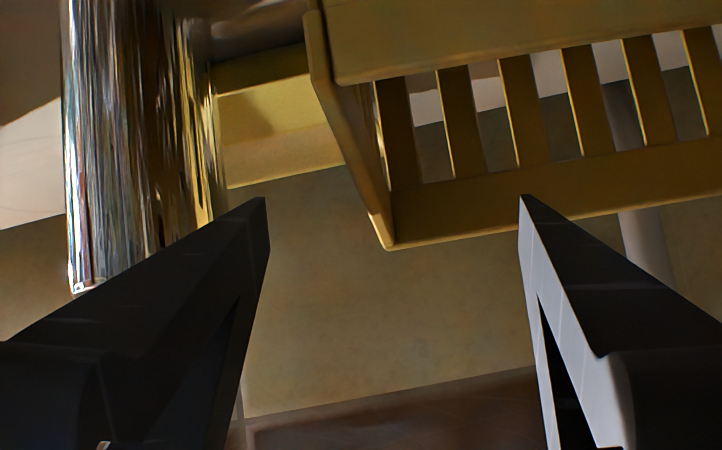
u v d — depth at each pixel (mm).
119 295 150
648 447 110
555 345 163
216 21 391
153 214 289
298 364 552
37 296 604
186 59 323
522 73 387
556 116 546
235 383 173
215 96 346
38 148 467
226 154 480
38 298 603
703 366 113
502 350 526
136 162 289
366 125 353
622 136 485
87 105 289
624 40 384
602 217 527
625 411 115
